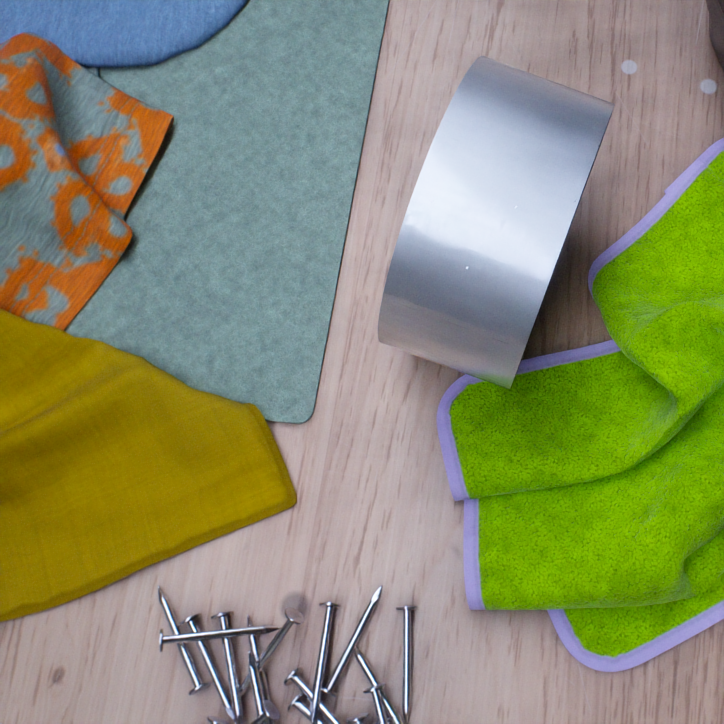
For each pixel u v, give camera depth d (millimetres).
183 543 380
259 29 445
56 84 416
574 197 310
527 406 395
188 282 410
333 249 415
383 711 356
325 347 404
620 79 443
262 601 376
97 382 385
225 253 414
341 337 406
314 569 380
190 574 378
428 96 439
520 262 310
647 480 377
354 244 418
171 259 412
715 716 367
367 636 373
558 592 360
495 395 397
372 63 440
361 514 386
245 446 387
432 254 312
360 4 449
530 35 448
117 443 387
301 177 424
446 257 312
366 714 356
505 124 316
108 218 403
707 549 376
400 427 396
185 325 404
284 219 418
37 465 378
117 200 414
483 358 333
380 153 430
